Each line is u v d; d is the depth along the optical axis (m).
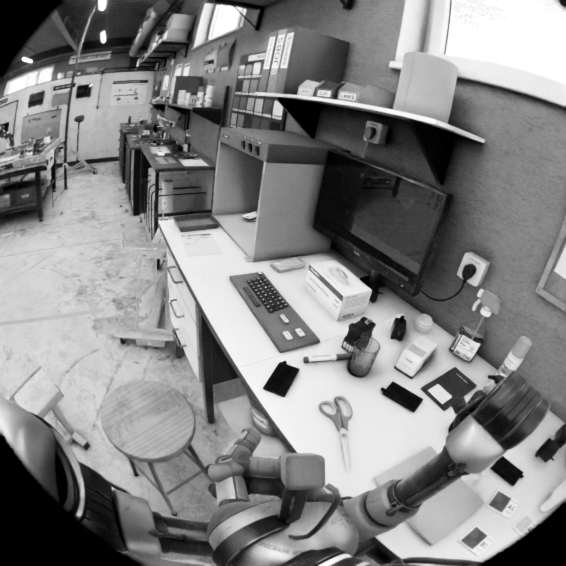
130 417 0.794
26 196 2.816
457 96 0.898
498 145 0.821
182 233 1.390
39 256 2.368
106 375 1.535
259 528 0.114
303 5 1.446
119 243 2.949
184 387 1.646
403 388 0.773
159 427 0.800
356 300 1.016
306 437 0.614
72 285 2.165
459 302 1.017
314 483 0.114
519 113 0.733
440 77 0.745
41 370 1.333
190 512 0.956
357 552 0.771
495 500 0.437
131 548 0.143
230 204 1.629
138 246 2.011
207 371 1.279
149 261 2.771
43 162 2.634
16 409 0.125
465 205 0.958
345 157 1.120
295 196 1.234
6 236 2.474
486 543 0.311
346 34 1.242
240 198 1.646
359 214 1.103
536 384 0.767
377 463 0.567
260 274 1.160
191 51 3.286
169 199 2.721
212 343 1.261
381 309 1.124
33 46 3.895
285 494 0.125
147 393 0.903
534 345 0.784
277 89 1.236
